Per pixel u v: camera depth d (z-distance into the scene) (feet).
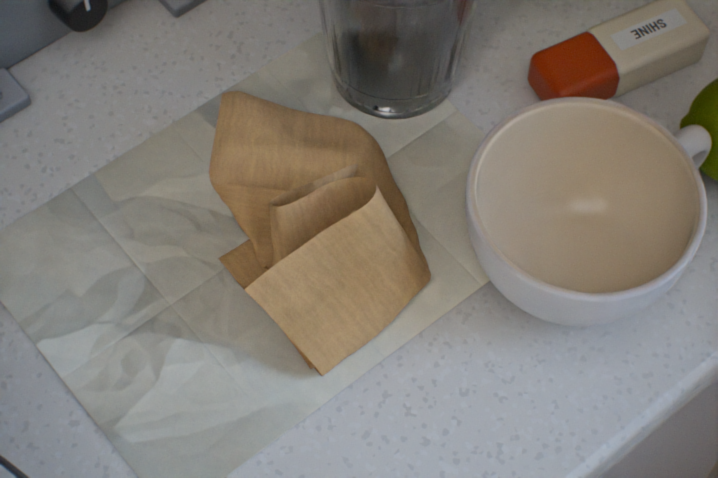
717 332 2.081
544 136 2.092
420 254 2.102
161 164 2.221
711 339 2.074
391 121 2.274
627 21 2.295
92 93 2.297
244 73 2.325
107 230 2.154
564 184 2.152
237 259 2.122
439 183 2.211
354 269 1.977
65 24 2.254
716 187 2.220
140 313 2.078
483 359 2.050
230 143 2.112
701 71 2.344
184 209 2.177
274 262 2.043
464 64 2.343
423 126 2.270
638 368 2.047
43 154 2.231
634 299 1.888
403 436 1.983
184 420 1.987
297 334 1.988
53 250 2.133
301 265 1.951
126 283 2.105
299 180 2.126
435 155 2.240
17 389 2.011
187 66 2.331
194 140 2.247
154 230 2.155
